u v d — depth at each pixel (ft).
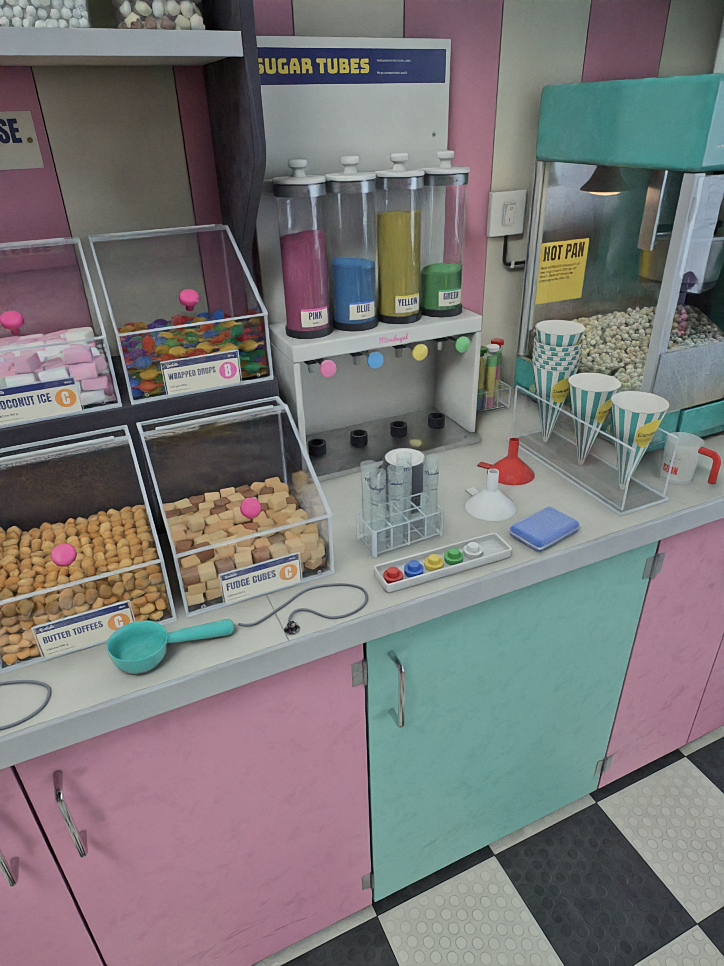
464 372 4.224
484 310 4.671
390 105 3.639
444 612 3.027
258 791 3.237
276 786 3.279
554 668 3.884
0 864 2.563
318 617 2.845
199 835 3.198
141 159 3.349
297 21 3.366
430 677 3.411
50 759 2.602
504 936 4.353
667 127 3.253
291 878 3.708
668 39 4.316
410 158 3.823
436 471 3.155
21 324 2.747
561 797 4.707
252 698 2.927
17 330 2.781
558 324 3.969
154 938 3.419
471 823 4.313
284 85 3.369
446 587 3.002
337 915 4.114
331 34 3.460
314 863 3.738
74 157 3.224
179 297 2.988
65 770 2.659
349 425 4.485
